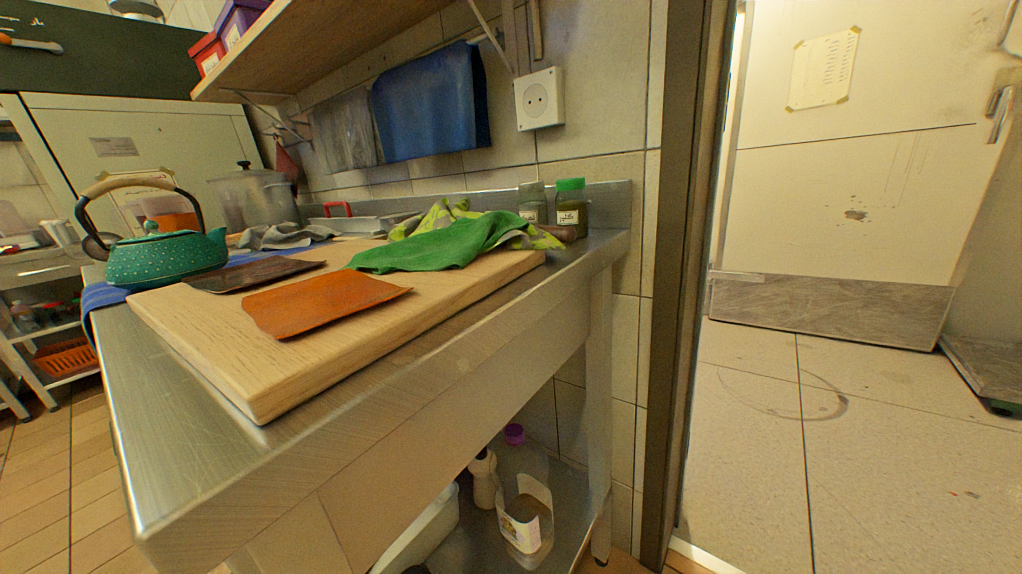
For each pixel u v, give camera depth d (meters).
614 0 0.471
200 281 0.438
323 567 0.222
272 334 0.240
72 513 1.215
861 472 1.014
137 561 1.018
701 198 0.548
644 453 0.727
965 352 1.304
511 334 0.319
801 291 1.665
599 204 0.570
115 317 0.418
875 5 1.232
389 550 0.697
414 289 0.311
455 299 0.294
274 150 1.295
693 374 0.739
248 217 1.037
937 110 1.232
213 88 0.913
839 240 1.516
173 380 0.246
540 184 0.552
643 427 0.704
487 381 0.381
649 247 0.563
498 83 0.624
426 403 0.243
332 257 0.507
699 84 0.444
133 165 1.047
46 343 2.190
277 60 0.780
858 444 1.103
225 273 0.467
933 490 0.941
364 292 0.314
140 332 0.354
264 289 0.376
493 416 0.400
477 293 0.318
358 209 1.043
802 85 1.414
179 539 0.141
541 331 0.466
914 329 1.471
